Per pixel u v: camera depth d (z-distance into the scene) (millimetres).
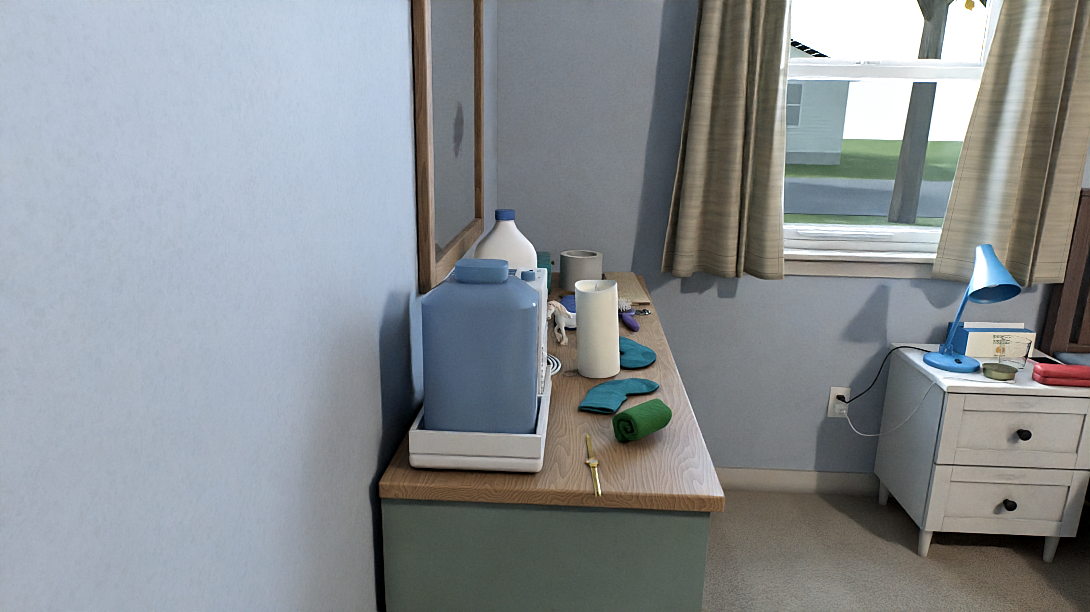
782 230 2319
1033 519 2241
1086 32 2158
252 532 652
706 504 994
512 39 2355
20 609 378
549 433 1175
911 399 2368
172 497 519
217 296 575
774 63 2199
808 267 2488
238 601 629
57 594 405
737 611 2051
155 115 484
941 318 2526
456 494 1008
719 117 2328
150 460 491
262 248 654
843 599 2112
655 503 997
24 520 379
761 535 2428
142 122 470
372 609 1063
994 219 2262
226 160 583
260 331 656
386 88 1050
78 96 409
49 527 397
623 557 1035
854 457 2674
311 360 785
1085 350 2463
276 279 687
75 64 406
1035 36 2119
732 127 2244
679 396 1342
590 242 2514
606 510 1017
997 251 2271
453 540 1040
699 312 2560
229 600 612
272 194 672
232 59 587
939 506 2236
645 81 2369
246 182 619
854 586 2172
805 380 2606
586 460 1086
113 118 441
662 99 2381
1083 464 2179
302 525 774
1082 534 2474
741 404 2641
